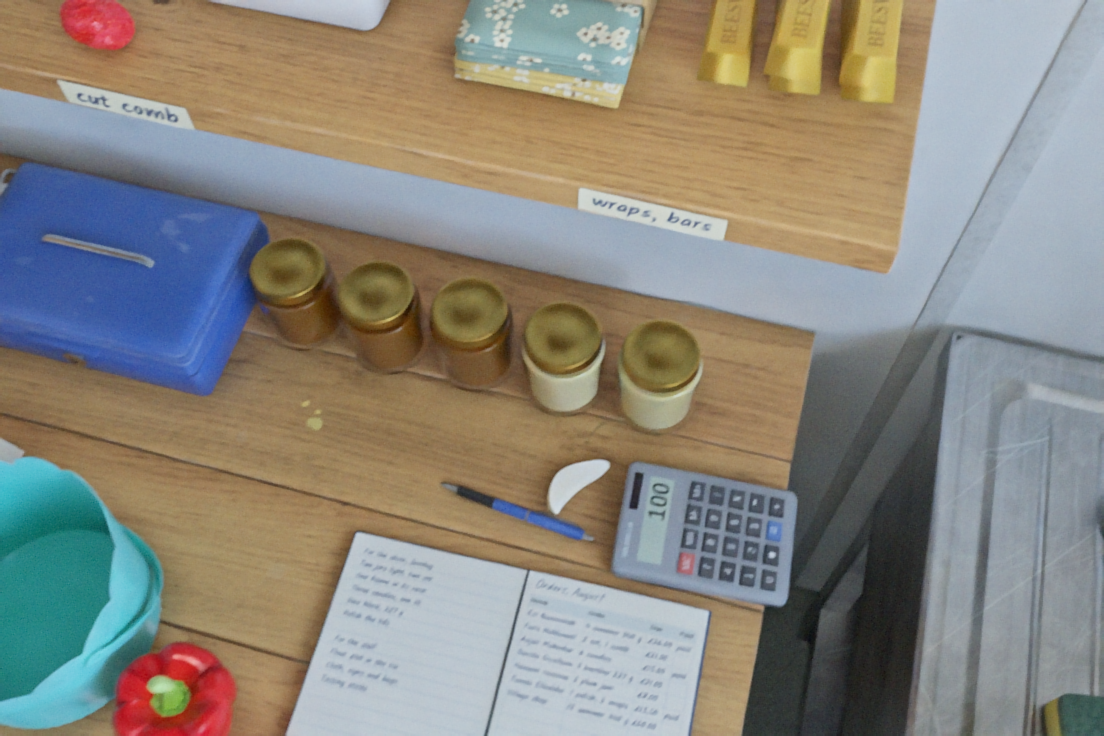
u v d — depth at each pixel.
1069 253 0.815
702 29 0.577
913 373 1.010
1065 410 0.887
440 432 0.952
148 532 0.912
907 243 0.856
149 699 0.777
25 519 0.883
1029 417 0.885
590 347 0.889
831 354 1.026
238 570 0.894
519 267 1.037
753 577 0.865
